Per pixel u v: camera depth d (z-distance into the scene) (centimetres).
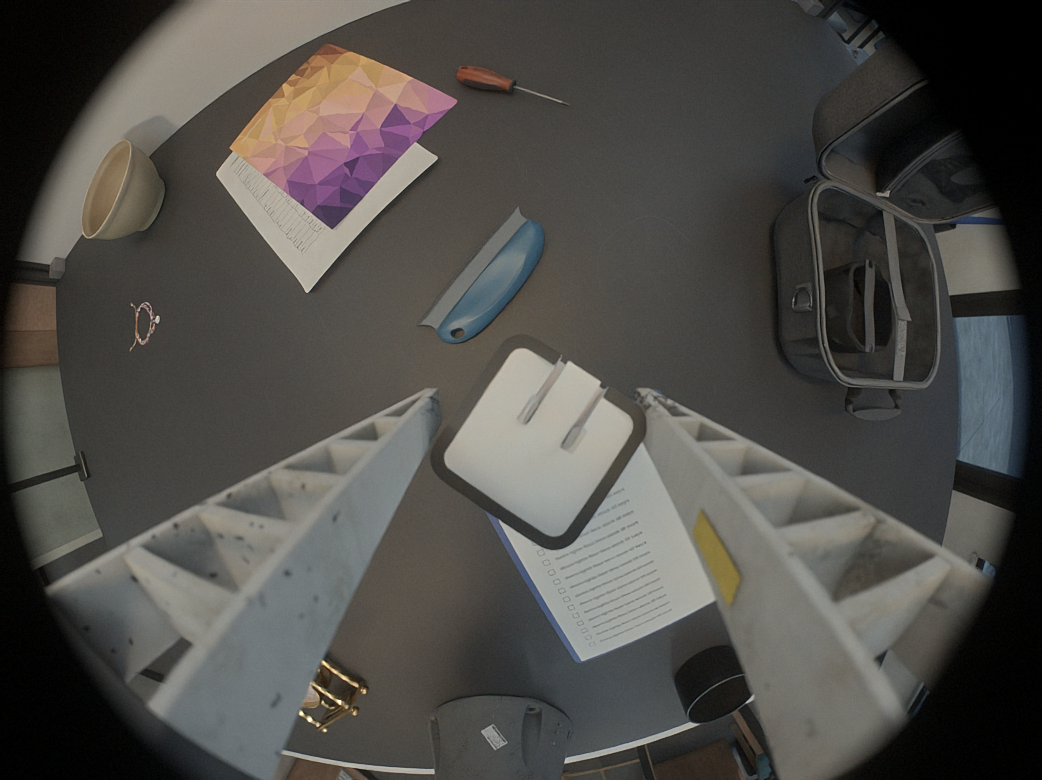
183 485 37.7
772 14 29.3
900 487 36.9
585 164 33.6
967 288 65.3
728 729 131.2
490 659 39.3
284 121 32.8
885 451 36.3
